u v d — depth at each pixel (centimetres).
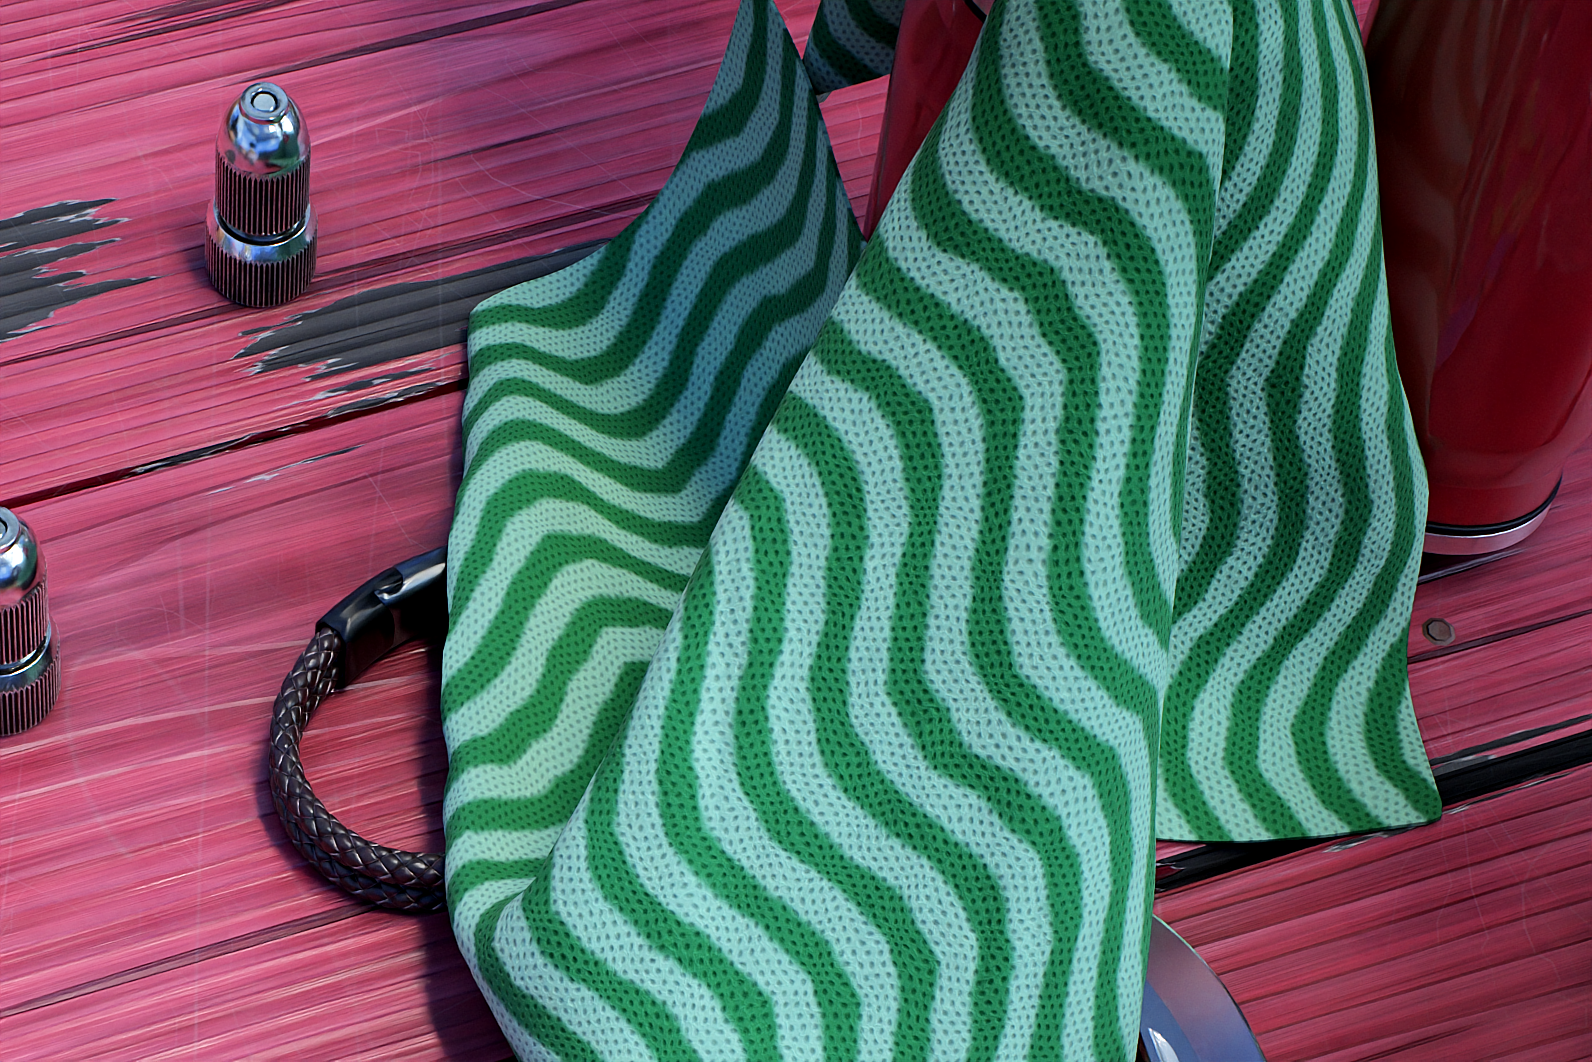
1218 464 68.5
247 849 69.8
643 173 79.8
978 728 63.3
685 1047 64.2
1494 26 66.9
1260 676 71.3
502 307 76.7
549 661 70.0
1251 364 67.3
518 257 78.4
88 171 79.4
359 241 78.5
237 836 70.0
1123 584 63.1
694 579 64.8
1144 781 64.8
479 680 69.6
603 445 74.5
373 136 80.2
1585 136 67.2
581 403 75.2
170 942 68.6
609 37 82.1
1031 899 64.0
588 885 64.3
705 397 75.9
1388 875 70.1
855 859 63.9
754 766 64.0
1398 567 71.6
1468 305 69.5
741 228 75.1
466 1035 67.7
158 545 73.9
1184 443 63.6
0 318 77.1
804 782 63.9
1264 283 66.6
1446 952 69.2
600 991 64.4
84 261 78.0
